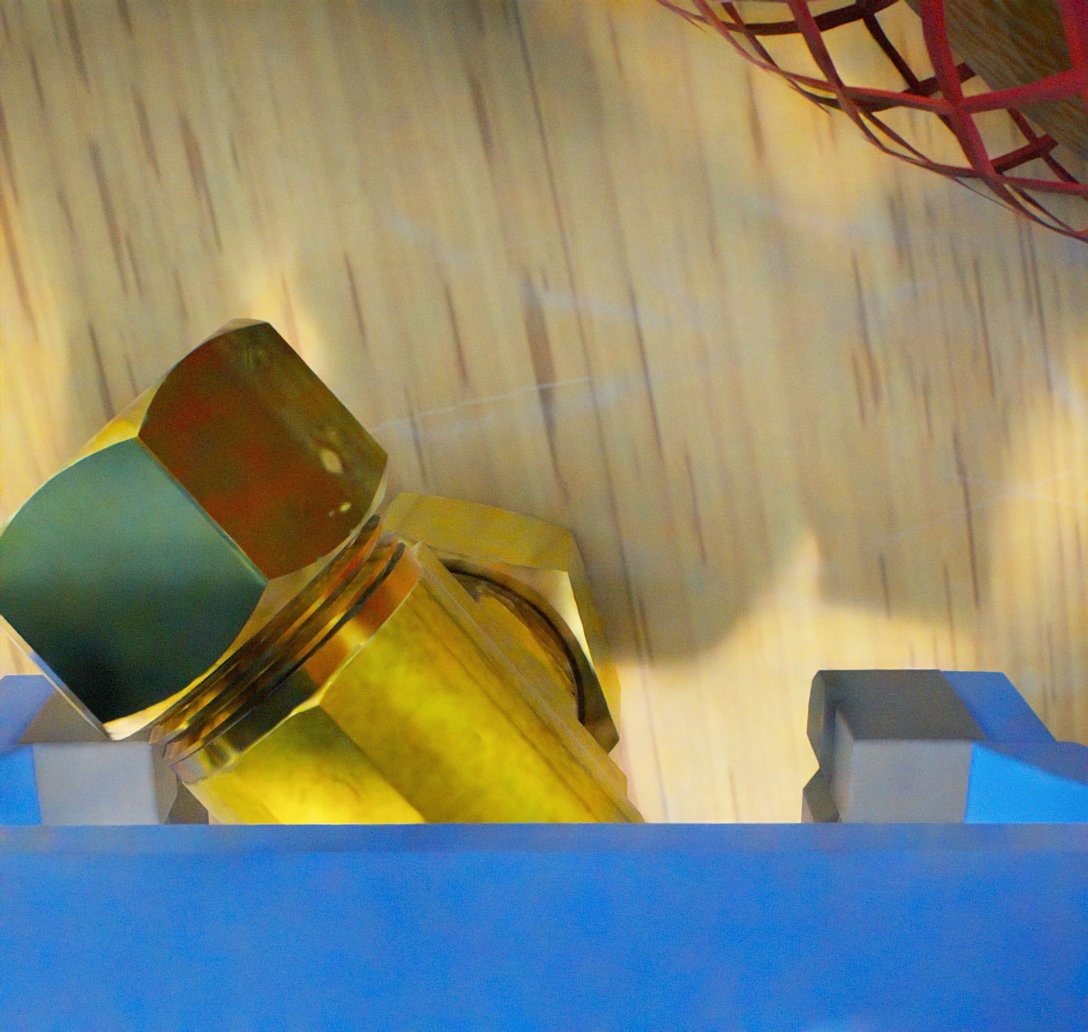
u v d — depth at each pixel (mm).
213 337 96
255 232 125
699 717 140
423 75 118
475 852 73
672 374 127
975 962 63
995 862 71
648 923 67
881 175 118
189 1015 61
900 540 131
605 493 132
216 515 92
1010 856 71
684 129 118
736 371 126
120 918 68
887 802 110
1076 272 119
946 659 135
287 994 62
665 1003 61
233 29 118
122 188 124
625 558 134
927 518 130
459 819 102
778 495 131
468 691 102
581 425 130
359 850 73
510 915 67
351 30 117
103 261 127
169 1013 61
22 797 111
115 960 65
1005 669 135
